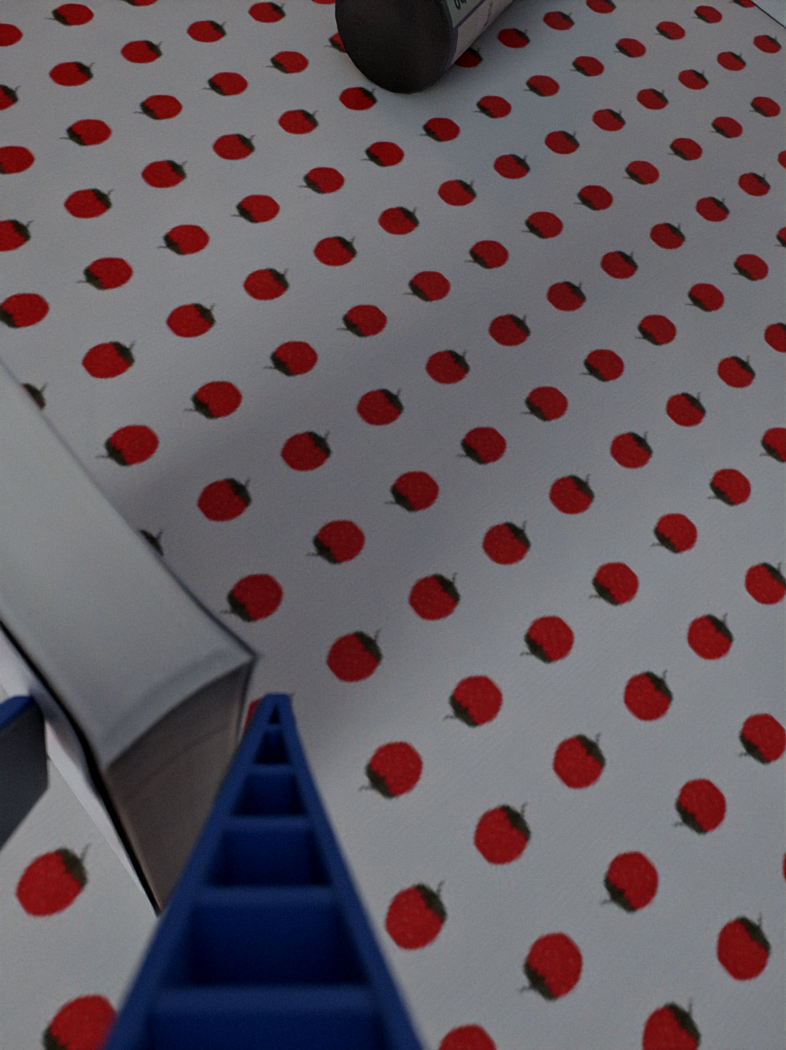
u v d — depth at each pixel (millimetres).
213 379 383
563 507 386
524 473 390
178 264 410
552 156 497
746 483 411
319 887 89
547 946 299
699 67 567
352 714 325
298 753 123
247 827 102
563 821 321
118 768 127
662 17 587
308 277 421
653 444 412
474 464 388
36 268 394
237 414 377
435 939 294
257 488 362
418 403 398
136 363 380
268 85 481
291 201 443
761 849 329
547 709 340
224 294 407
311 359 398
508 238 459
